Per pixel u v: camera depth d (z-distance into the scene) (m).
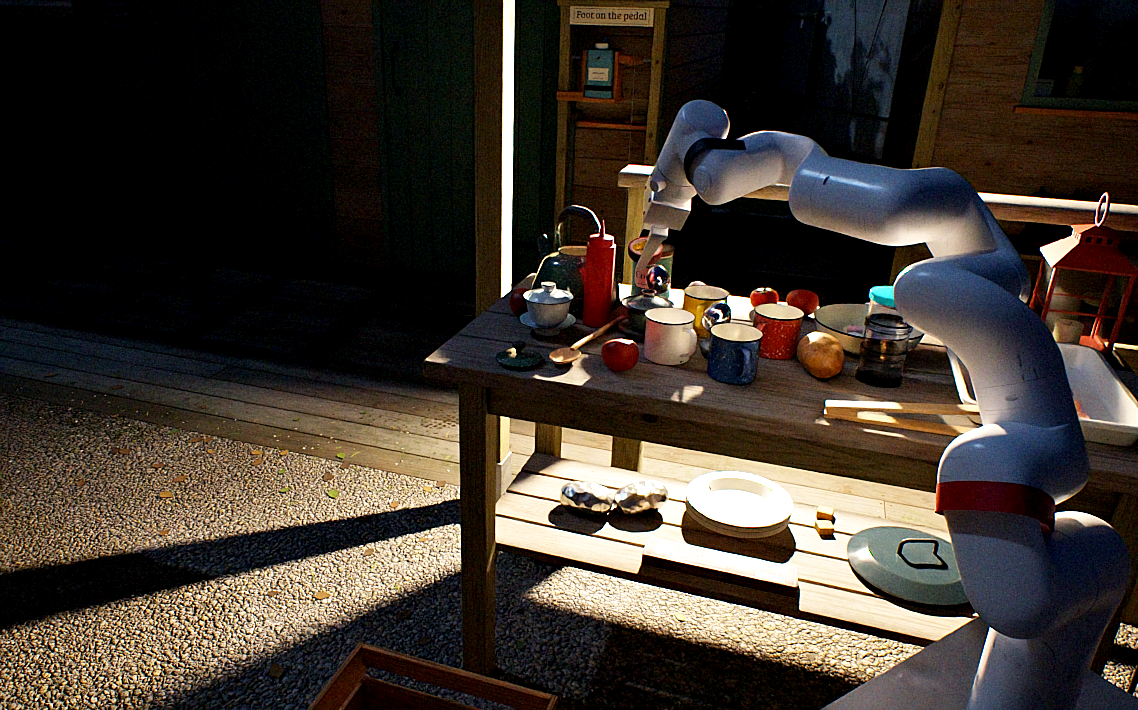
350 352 3.438
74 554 2.151
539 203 4.107
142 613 1.950
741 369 1.395
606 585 2.084
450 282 4.343
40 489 2.431
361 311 3.900
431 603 2.006
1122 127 3.225
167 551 2.172
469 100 4.033
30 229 5.145
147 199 4.883
